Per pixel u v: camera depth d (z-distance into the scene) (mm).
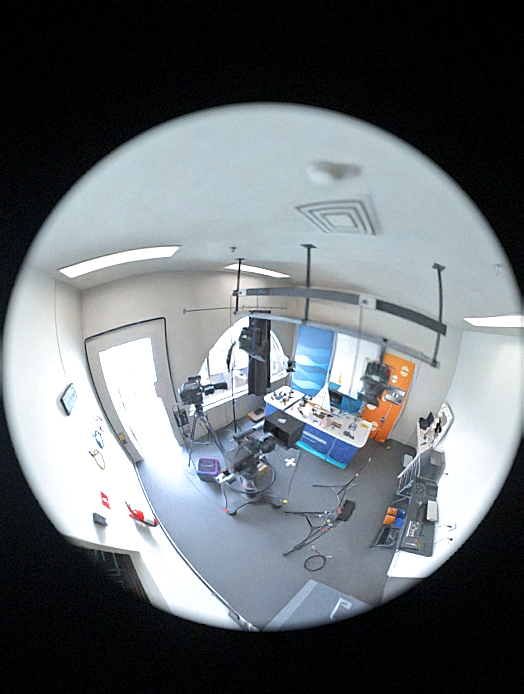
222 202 383
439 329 459
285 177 206
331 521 655
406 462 1790
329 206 351
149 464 1838
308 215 486
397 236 343
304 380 3931
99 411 1094
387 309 736
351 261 1096
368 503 1311
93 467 397
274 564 579
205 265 1707
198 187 219
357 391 3003
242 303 2734
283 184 254
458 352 1106
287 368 3511
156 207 245
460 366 1016
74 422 394
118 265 676
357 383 2976
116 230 228
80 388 671
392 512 872
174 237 663
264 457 1946
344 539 802
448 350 1342
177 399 2335
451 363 1307
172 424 2327
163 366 2024
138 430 2516
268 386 3748
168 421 2310
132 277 1201
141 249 615
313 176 158
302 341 3726
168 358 2009
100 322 1036
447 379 1426
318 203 352
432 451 1017
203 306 2225
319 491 1819
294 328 4094
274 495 1809
